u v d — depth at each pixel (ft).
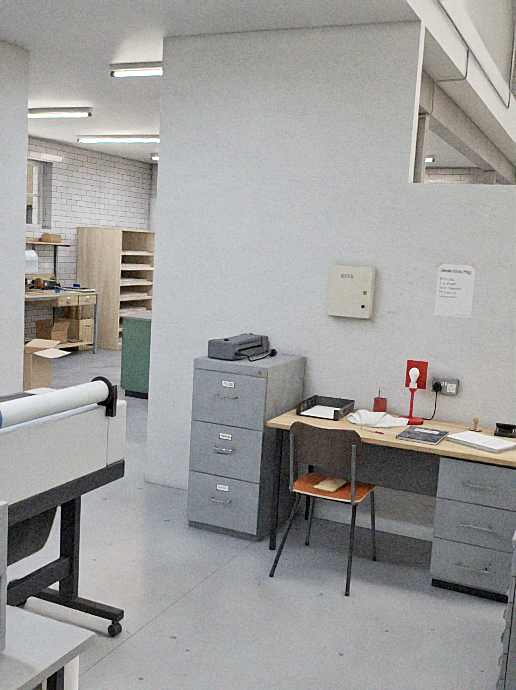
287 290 15.797
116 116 27.516
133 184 42.246
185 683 9.699
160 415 17.372
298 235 15.584
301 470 16.044
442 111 20.176
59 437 9.466
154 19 15.128
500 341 14.130
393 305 14.901
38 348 26.666
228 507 14.537
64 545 10.941
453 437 13.028
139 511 15.725
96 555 13.430
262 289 16.029
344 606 12.058
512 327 14.019
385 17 14.123
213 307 16.550
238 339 14.954
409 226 14.629
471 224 14.150
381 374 15.131
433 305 14.579
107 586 12.263
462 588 12.777
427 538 15.053
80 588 12.138
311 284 15.566
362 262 15.079
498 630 11.573
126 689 9.494
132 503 16.175
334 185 15.170
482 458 12.214
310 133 15.276
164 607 11.674
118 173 40.876
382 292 14.968
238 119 15.896
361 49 14.696
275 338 16.010
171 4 14.104
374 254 14.964
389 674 10.185
